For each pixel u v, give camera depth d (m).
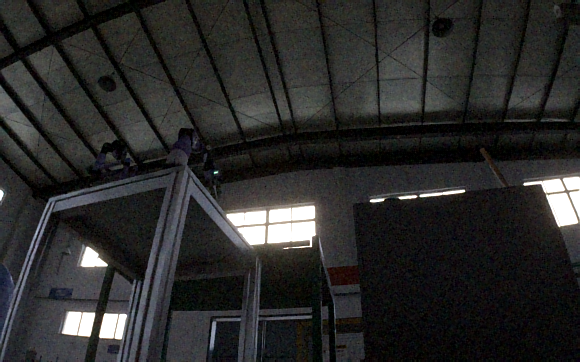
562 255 0.960
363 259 1.121
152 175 0.822
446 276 1.027
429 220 1.148
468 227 1.101
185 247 1.092
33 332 11.945
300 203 12.994
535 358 0.817
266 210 13.226
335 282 10.977
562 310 0.867
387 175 12.895
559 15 2.153
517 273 0.973
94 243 1.033
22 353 11.462
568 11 2.159
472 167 12.299
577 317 0.839
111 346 11.100
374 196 12.556
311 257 1.221
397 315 0.995
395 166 13.052
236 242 1.000
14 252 12.764
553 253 0.973
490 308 0.937
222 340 10.969
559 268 0.941
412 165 12.917
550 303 0.891
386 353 0.939
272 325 10.955
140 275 1.217
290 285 1.459
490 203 1.131
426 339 0.935
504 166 12.011
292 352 10.333
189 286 1.508
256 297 1.061
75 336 11.555
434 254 1.077
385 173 12.964
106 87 6.323
